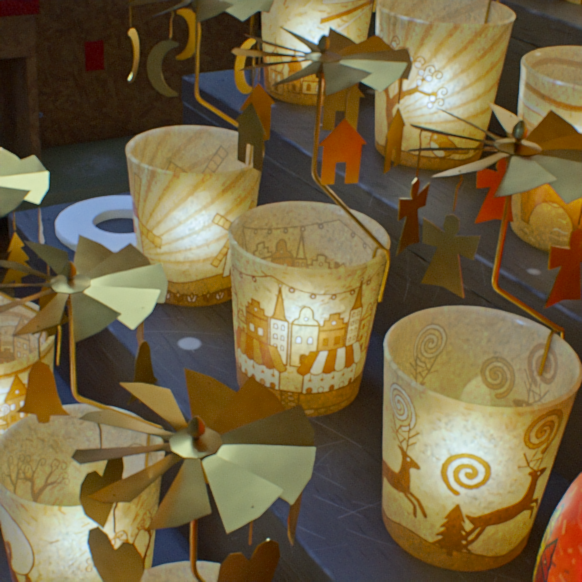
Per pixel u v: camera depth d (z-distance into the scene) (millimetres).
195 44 519
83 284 396
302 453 309
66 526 408
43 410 385
